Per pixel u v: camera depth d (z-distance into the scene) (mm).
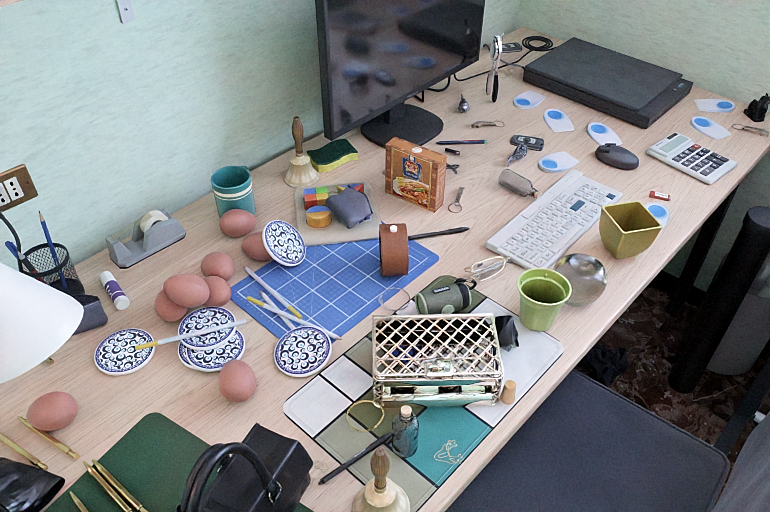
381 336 1125
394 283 1258
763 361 2061
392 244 1206
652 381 2002
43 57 1098
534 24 2129
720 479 1266
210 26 1310
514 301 1229
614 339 2124
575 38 1956
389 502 880
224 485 822
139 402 1058
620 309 1217
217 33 1330
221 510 793
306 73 1567
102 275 1239
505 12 2091
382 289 1245
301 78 1563
